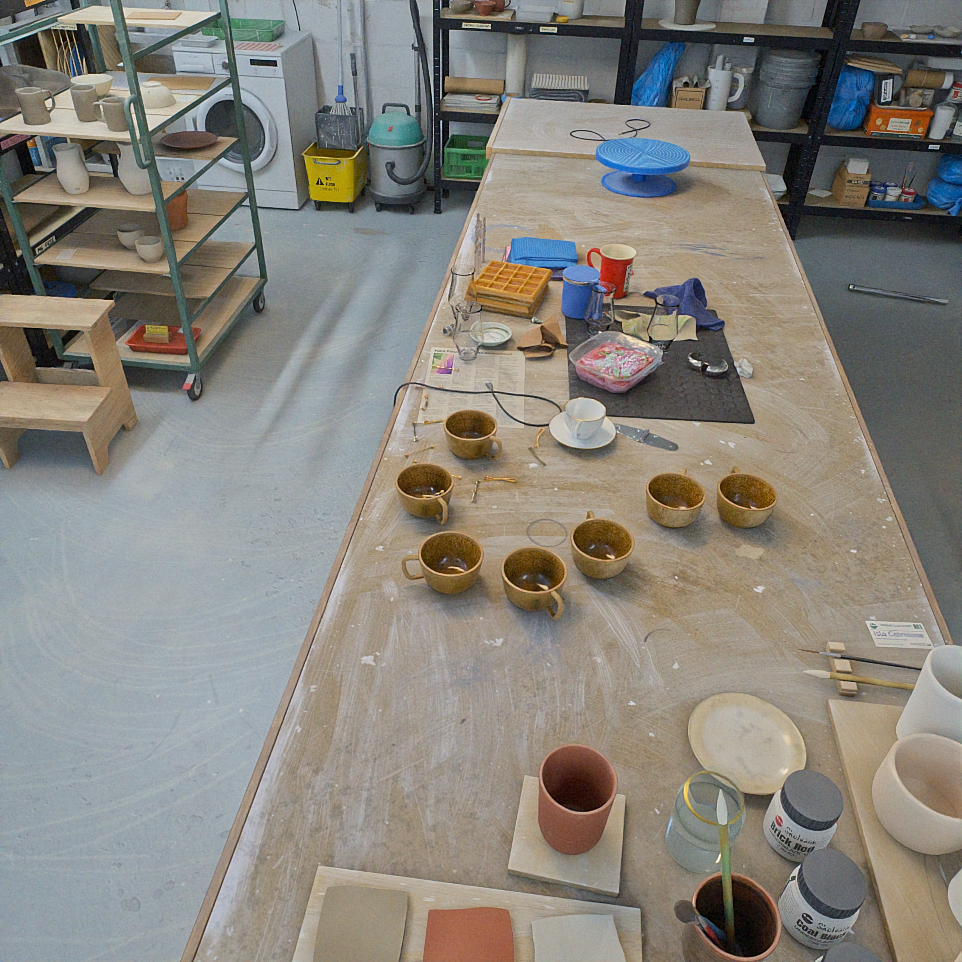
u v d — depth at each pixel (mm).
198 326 3444
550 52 4672
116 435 3093
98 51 3280
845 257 4515
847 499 1470
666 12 4472
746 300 2071
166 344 3319
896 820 939
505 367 1793
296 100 4612
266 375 3444
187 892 1800
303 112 4744
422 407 1656
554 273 2132
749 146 2993
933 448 3148
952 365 3636
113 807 1948
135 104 2595
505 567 1248
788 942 886
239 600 2465
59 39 4710
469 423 1567
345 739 1068
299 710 1100
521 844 952
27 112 2729
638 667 1169
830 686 1151
